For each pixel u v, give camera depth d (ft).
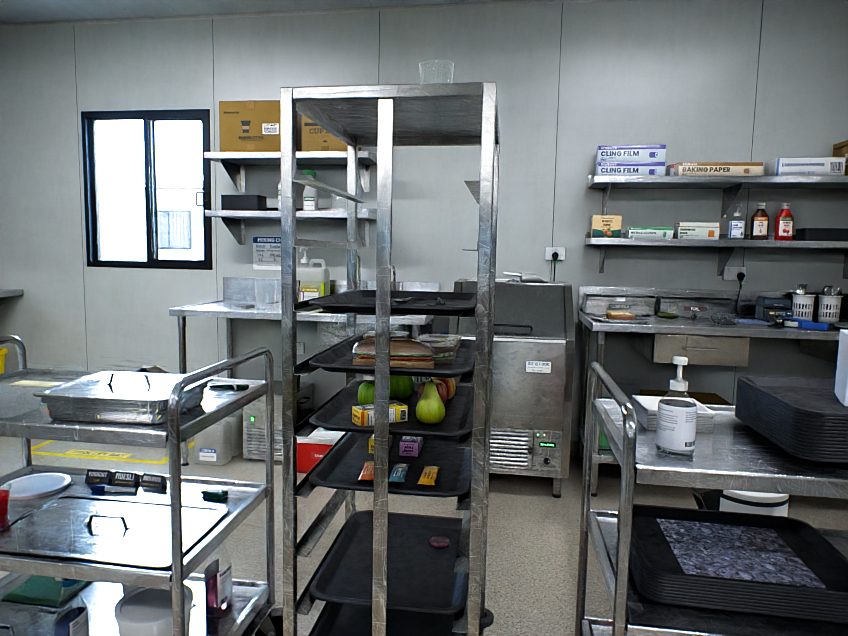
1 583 5.974
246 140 11.455
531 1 11.231
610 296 11.083
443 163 11.791
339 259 12.315
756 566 4.218
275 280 12.482
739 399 4.725
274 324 12.677
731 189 10.619
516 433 9.777
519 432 9.783
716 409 5.173
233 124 11.455
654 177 10.291
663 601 3.993
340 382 12.579
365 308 4.052
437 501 9.671
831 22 10.504
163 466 10.994
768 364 11.231
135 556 4.547
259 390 5.612
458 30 11.494
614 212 11.386
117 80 12.674
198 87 12.413
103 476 5.994
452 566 4.835
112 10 12.134
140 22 12.466
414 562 4.886
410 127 4.900
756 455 4.013
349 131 5.110
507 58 11.406
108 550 4.630
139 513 5.283
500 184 11.662
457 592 4.425
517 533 8.614
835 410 4.040
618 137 11.240
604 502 9.752
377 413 3.932
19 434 4.322
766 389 4.650
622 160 10.776
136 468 10.870
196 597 5.839
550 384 9.603
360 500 9.655
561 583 7.324
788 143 10.802
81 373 6.111
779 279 11.054
